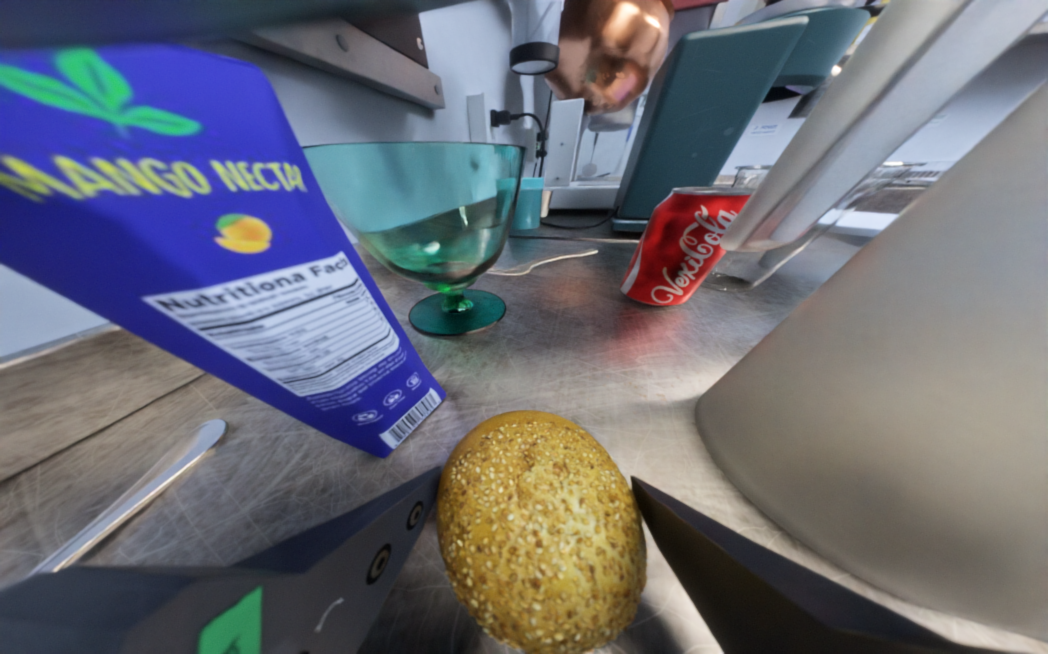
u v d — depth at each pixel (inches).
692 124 12.48
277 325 2.13
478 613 2.34
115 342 4.86
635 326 7.64
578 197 25.20
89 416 4.75
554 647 2.14
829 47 10.07
